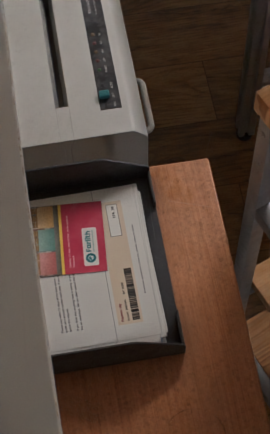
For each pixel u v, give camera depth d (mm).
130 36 2337
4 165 598
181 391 1194
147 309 1230
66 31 1627
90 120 1545
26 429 523
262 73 1980
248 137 2191
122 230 1281
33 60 1600
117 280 1249
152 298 1237
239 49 2317
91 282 1248
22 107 1558
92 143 1547
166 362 1211
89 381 1201
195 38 2333
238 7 2376
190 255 1277
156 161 2179
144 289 1243
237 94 2258
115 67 1592
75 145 1544
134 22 2357
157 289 1244
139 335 1215
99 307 1232
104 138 1541
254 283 1526
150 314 1227
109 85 1575
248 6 2377
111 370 1207
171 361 1212
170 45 2324
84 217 1289
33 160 1561
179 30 2344
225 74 2284
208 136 2207
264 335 1719
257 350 1707
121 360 1200
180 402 1187
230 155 2184
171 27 2349
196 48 2319
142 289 1243
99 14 1642
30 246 572
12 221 580
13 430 522
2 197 587
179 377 1202
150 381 1200
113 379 1202
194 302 1247
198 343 1222
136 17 2364
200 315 1239
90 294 1241
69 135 1534
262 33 1875
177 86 2269
